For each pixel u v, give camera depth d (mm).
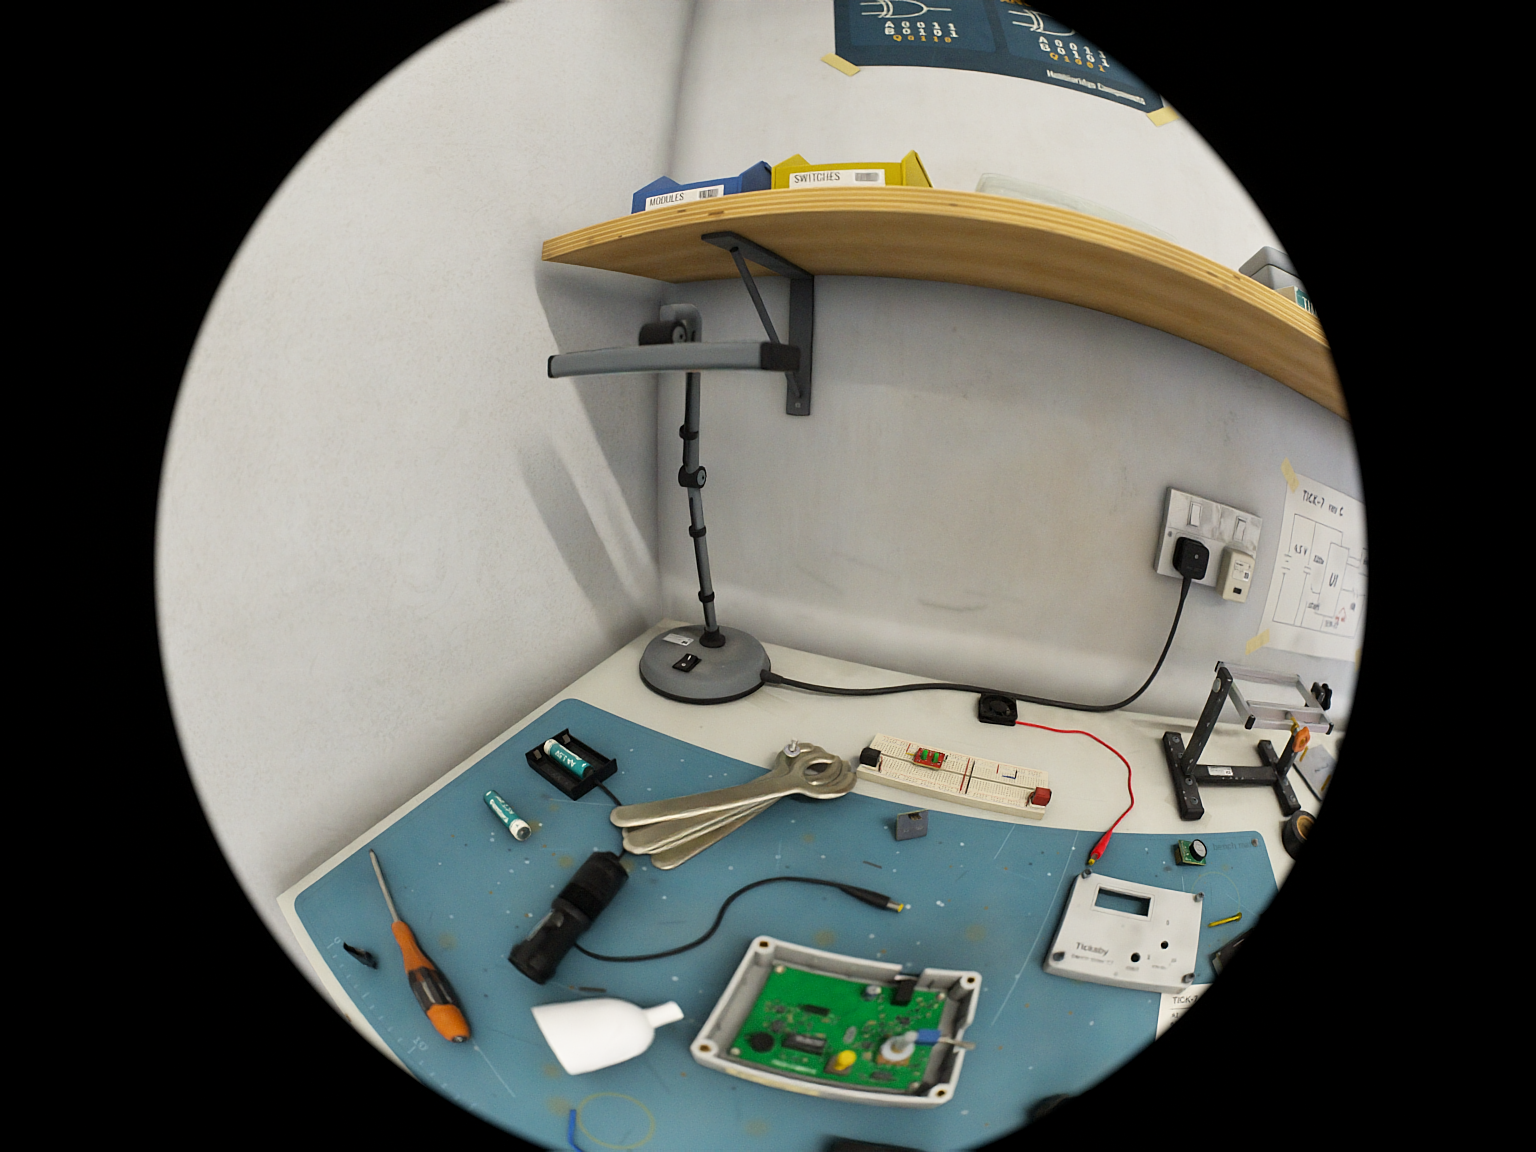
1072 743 417
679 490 630
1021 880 275
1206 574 377
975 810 354
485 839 297
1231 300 171
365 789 285
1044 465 451
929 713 484
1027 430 449
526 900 255
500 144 278
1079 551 458
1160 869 239
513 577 444
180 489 120
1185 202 264
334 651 265
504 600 437
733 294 528
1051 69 263
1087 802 338
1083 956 188
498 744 405
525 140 299
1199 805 274
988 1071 136
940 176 392
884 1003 190
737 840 333
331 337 216
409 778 334
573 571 523
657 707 486
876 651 585
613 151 405
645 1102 130
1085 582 462
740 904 279
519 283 369
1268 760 286
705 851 322
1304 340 141
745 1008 197
